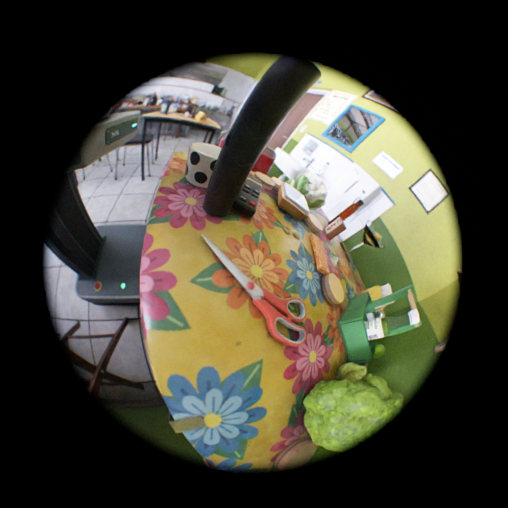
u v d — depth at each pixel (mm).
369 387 58
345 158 712
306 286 226
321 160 913
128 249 463
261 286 174
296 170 831
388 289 304
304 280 231
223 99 2074
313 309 207
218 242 172
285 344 142
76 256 183
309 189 376
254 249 201
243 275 159
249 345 126
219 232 181
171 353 85
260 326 145
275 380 115
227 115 2529
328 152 825
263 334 141
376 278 670
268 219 267
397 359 198
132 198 793
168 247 131
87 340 245
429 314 207
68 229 124
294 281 214
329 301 239
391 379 144
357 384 70
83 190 435
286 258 233
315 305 215
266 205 296
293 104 62
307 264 262
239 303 146
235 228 202
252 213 223
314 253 297
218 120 2853
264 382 109
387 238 583
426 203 266
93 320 330
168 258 126
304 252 280
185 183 194
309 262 271
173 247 135
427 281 319
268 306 152
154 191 959
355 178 623
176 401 61
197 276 135
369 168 575
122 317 467
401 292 154
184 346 95
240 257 179
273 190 379
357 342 181
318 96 629
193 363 90
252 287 153
